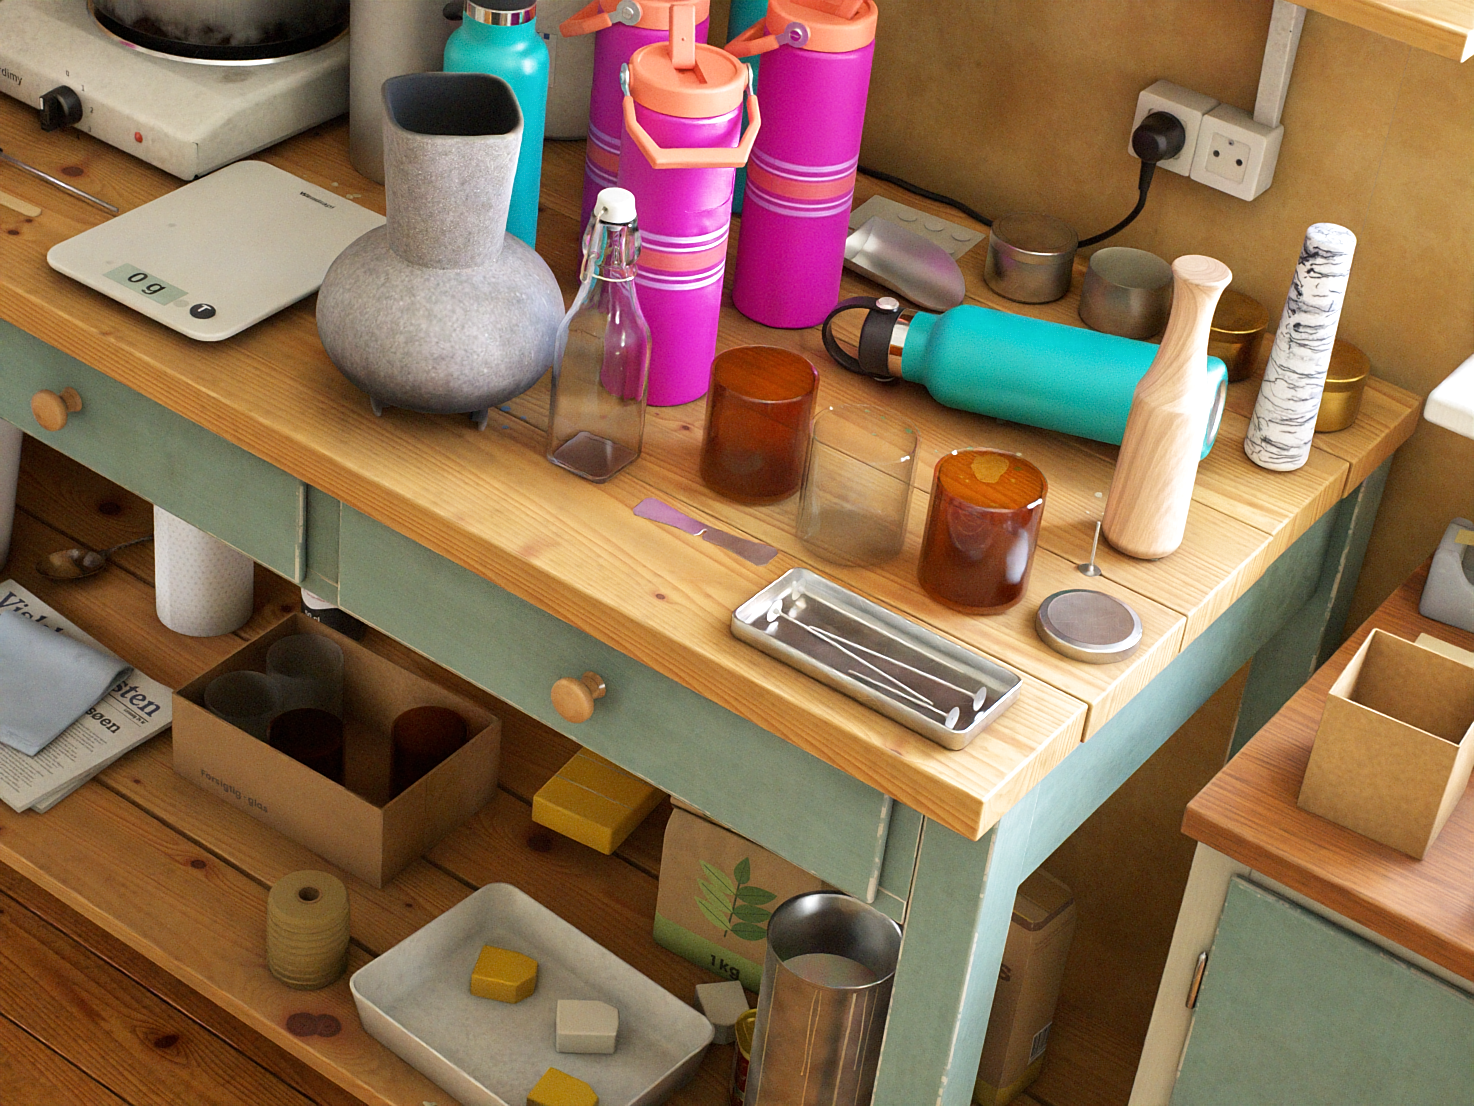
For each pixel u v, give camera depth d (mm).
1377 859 1698
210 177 2028
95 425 1956
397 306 1728
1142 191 2015
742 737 1684
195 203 1993
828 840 1676
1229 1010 1802
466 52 1838
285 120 2090
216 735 2438
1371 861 1696
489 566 1721
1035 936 2147
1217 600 1759
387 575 1827
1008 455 1857
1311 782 1718
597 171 1917
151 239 1943
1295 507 1840
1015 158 2132
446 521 1728
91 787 2473
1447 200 1926
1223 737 2250
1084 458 1864
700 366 1855
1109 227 2107
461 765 2437
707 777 1719
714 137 1749
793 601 1686
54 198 2014
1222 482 1856
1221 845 1720
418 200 1700
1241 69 1980
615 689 1736
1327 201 1983
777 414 1869
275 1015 2263
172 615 2666
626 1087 2233
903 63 2158
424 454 1783
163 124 2025
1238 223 2036
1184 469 1727
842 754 1601
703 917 2329
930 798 1572
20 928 2644
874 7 1862
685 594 1684
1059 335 1842
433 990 2301
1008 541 1770
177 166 2031
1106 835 2374
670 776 1740
